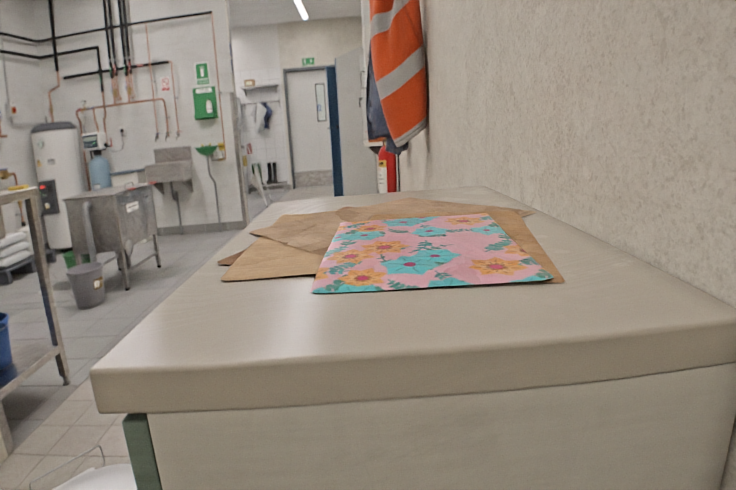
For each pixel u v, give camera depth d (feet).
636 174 1.193
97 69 17.546
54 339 7.025
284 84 29.741
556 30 1.624
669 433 0.839
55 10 17.014
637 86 1.153
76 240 11.656
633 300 0.915
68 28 17.179
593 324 0.829
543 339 0.794
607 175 1.349
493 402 0.820
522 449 0.841
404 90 4.570
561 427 0.832
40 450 5.561
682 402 0.825
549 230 1.534
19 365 6.392
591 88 1.406
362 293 1.085
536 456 0.845
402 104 4.605
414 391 0.808
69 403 6.677
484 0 2.502
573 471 0.854
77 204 11.453
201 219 18.859
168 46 17.399
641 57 1.122
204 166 18.399
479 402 0.820
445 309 0.955
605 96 1.324
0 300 11.923
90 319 10.112
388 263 1.244
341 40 29.191
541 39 1.769
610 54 1.273
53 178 16.590
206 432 0.833
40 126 16.213
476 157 2.914
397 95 4.569
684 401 0.824
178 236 18.533
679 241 1.025
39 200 17.439
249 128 30.350
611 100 1.292
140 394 0.809
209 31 17.296
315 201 2.590
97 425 6.113
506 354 0.793
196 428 0.831
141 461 0.859
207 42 17.383
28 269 14.598
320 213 2.158
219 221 18.648
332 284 1.134
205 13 16.845
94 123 18.000
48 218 16.915
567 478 0.857
